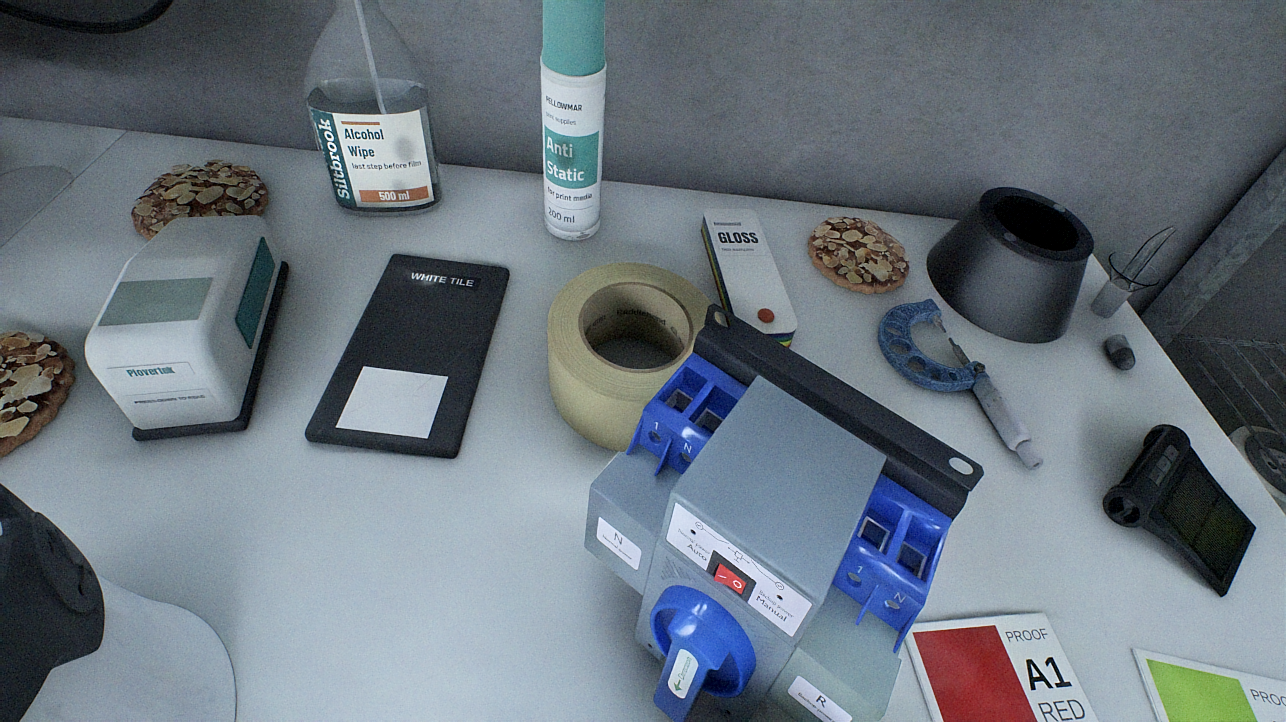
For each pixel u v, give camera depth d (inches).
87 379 15.53
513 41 20.92
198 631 11.63
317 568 13.23
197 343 13.44
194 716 10.41
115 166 21.01
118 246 18.62
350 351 16.60
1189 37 21.01
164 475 14.15
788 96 22.29
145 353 13.20
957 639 13.83
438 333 17.39
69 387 15.33
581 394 15.15
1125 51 21.29
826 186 24.80
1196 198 25.28
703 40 20.96
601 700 12.26
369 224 20.66
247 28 20.56
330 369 16.64
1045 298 20.08
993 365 19.91
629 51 21.19
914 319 20.30
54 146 21.29
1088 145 23.65
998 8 20.32
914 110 22.67
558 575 13.79
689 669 10.10
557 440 16.07
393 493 14.56
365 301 18.40
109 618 9.20
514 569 13.75
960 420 18.21
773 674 10.23
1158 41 21.08
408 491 14.64
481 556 13.85
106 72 21.52
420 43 20.93
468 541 14.04
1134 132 23.31
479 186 22.76
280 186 21.39
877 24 20.63
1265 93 22.35
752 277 20.06
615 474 11.20
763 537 9.32
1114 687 13.66
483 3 20.11
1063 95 22.32
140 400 13.86
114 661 9.02
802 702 10.26
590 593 13.62
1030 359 20.31
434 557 13.70
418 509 14.38
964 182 24.70
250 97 22.14
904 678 13.24
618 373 15.20
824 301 20.92
